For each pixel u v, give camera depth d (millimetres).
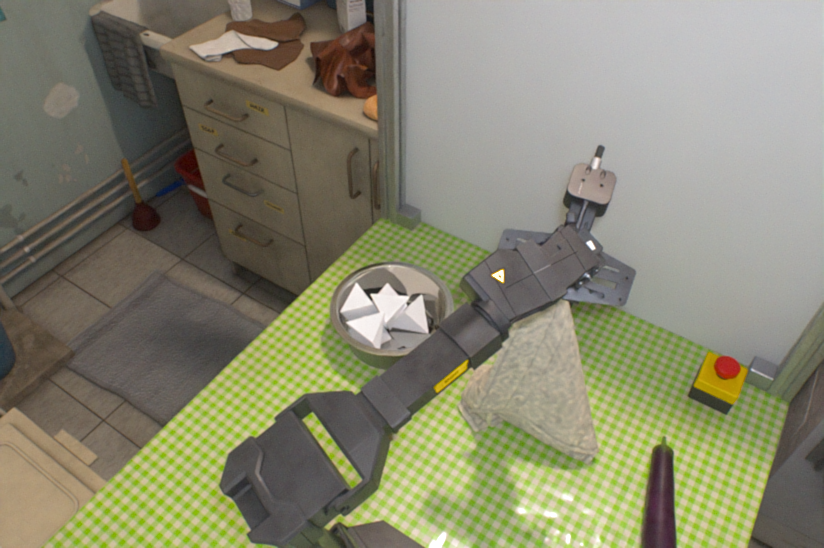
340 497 512
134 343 2087
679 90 910
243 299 2232
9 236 2131
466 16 1030
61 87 2077
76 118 2170
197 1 2192
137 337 2105
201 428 1051
